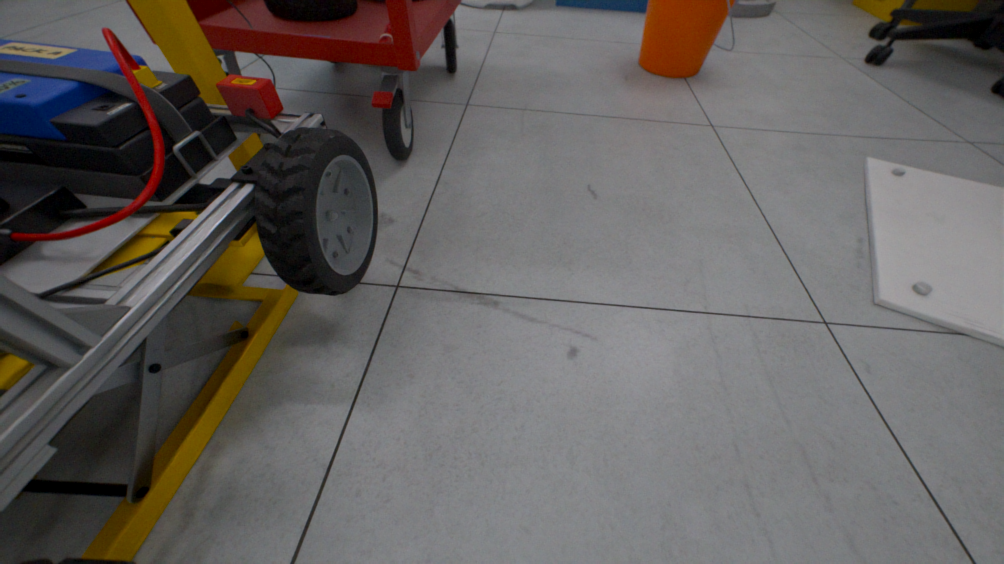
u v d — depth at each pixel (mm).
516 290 526
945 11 1280
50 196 300
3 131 297
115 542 297
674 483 371
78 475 350
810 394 444
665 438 400
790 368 467
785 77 1149
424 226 605
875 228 647
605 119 895
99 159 310
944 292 552
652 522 348
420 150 757
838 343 496
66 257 286
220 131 388
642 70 1128
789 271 583
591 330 489
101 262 288
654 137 849
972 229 657
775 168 788
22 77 302
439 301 506
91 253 290
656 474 376
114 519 322
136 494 323
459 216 626
